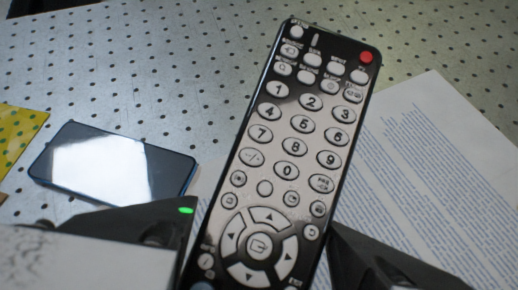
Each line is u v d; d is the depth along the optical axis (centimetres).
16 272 7.4
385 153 39.0
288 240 14.0
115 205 35.0
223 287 13.7
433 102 43.0
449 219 34.7
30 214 35.4
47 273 7.5
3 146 39.9
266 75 15.8
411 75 45.7
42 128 41.4
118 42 49.5
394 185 36.8
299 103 15.5
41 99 43.8
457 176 37.3
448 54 47.6
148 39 49.8
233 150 15.0
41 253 7.9
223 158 38.8
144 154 38.2
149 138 40.4
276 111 15.2
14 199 36.4
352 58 16.2
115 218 10.7
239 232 14.0
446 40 49.1
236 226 14.0
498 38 49.3
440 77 45.2
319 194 14.7
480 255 32.7
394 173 37.6
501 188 36.5
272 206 14.5
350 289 11.9
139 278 7.9
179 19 52.2
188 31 50.7
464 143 39.6
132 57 47.8
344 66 16.1
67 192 36.8
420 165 38.1
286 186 14.7
